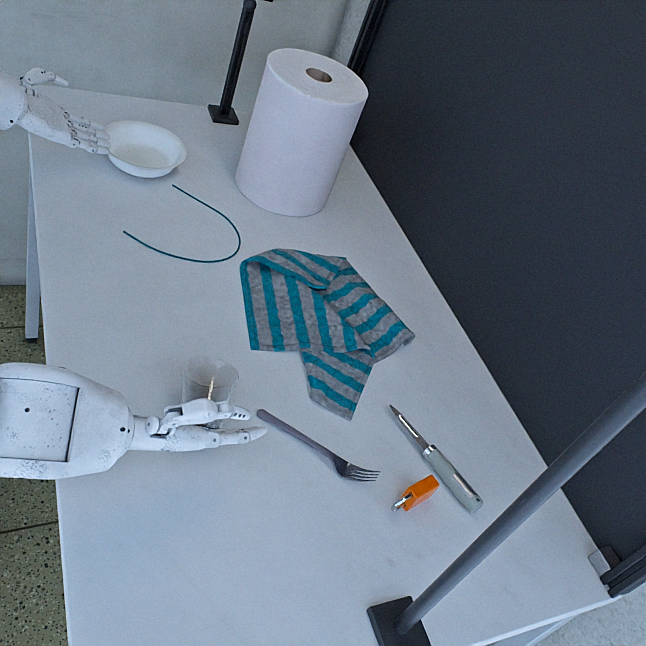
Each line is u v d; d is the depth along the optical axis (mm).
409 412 1012
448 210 1242
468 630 788
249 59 1648
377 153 1468
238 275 1106
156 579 709
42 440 556
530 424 1060
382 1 1415
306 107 1122
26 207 1729
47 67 1485
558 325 1004
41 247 1001
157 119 1371
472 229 1181
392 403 1014
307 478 865
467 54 1185
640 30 869
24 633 1290
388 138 1426
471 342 1258
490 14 1129
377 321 1120
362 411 981
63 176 1138
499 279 1120
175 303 1011
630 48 883
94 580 687
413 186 1344
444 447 985
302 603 744
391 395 1026
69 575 683
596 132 935
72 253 1014
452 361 1133
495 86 1120
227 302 1051
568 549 926
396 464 931
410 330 1113
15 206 1715
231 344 989
